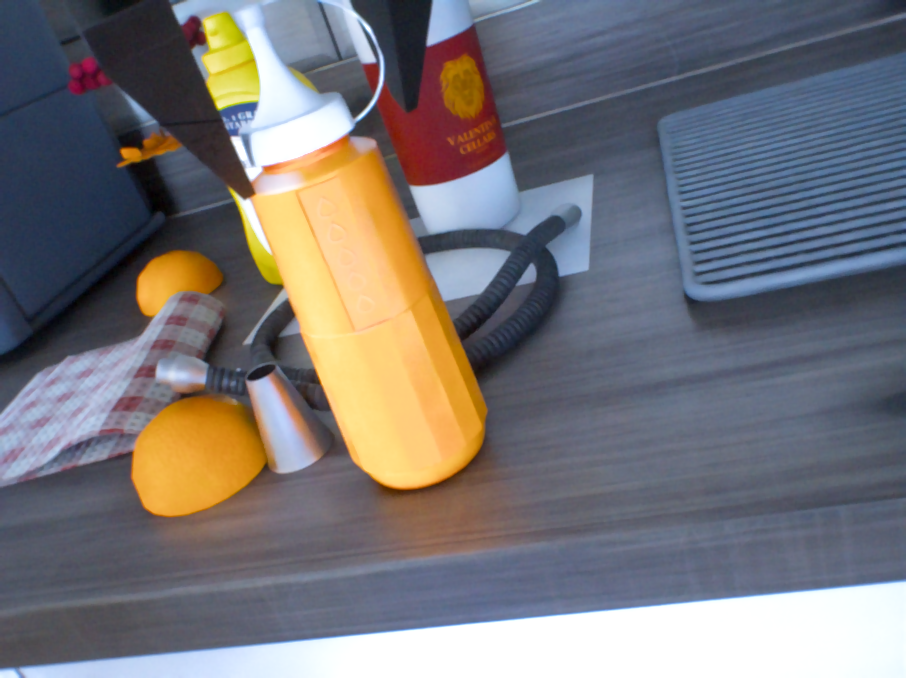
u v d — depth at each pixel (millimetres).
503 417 381
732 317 394
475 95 546
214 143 270
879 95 546
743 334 378
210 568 352
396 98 312
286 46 836
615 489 315
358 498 362
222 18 539
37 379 606
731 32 759
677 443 327
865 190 432
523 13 777
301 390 414
